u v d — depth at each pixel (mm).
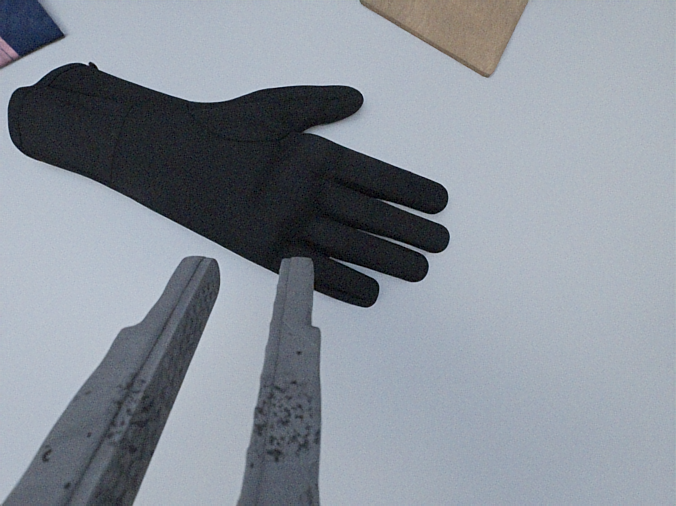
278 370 73
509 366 209
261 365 189
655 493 211
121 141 173
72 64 183
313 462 58
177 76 205
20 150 174
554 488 203
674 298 231
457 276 212
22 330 176
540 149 233
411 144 220
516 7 241
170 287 96
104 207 189
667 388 222
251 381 187
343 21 225
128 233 189
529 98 237
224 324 189
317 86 203
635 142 244
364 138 216
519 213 224
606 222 232
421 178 202
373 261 191
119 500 59
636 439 214
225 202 176
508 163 228
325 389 192
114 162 173
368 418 193
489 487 197
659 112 251
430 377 201
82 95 176
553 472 204
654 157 245
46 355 175
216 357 187
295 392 68
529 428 205
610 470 209
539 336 214
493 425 203
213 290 112
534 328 215
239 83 209
